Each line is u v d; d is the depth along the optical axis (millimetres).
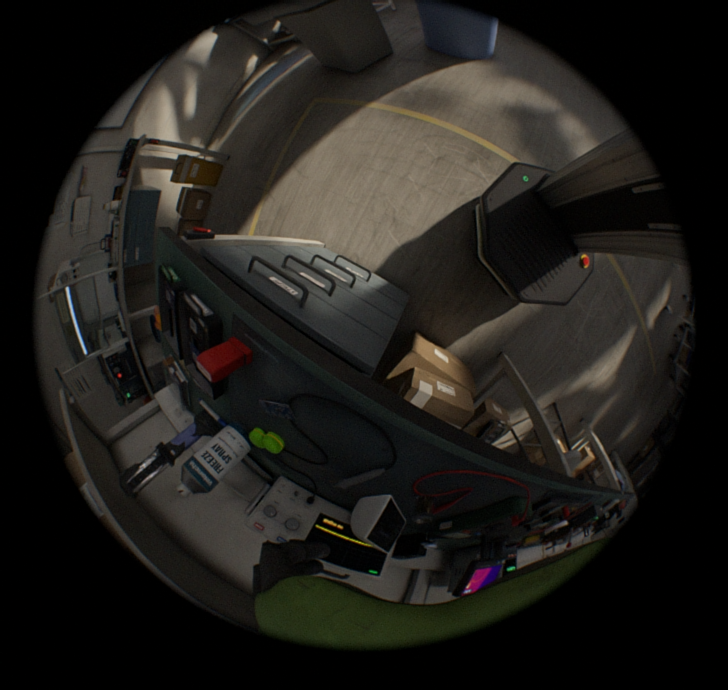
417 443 179
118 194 367
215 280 216
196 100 455
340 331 315
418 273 845
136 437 258
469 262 758
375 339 346
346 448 216
